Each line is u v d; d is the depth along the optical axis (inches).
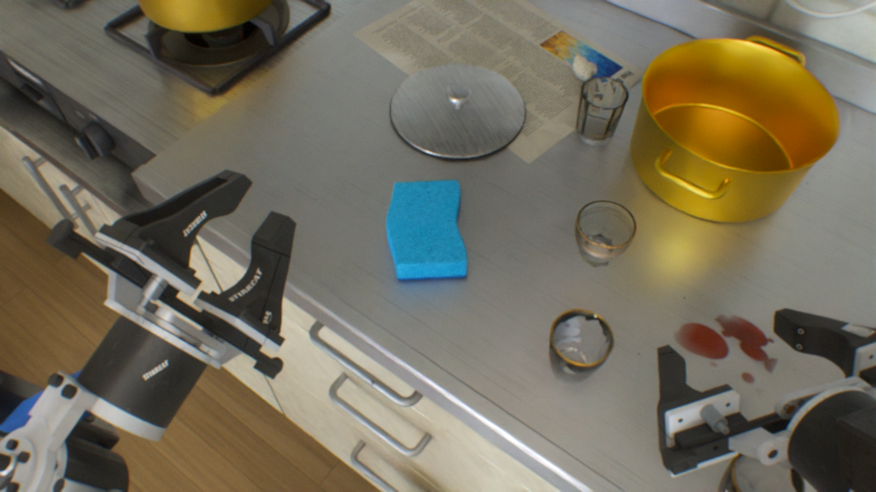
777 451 13.73
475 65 30.75
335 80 30.45
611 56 31.50
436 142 27.86
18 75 34.40
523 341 22.86
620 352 22.63
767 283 24.24
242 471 53.37
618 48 31.86
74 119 33.64
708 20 31.25
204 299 16.12
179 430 55.28
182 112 30.63
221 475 53.17
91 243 12.90
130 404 13.52
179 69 31.88
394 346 22.55
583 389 21.86
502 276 24.37
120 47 33.33
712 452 14.22
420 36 32.28
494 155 27.81
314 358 34.08
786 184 24.00
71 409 12.98
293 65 31.04
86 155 32.07
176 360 14.02
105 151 31.89
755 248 25.14
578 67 29.99
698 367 22.32
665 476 20.23
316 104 29.53
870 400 13.18
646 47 31.93
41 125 35.95
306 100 29.68
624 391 21.82
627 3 33.28
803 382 22.01
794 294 23.98
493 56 31.45
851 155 27.95
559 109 29.40
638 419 21.27
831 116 24.71
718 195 22.74
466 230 25.57
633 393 21.78
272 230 16.34
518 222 25.80
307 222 25.76
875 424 9.42
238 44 33.94
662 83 27.86
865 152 28.05
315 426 46.99
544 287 24.11
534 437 20.76
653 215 26.03
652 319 23.37
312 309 24.27
